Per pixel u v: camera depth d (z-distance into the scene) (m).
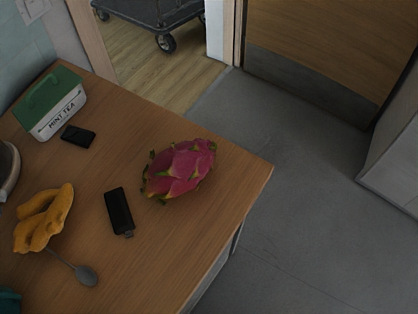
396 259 1.154
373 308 1.045
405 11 0.789
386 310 1.025
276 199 1.371
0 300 0.283
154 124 0.494
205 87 1.749
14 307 0.312
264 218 1.327
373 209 1.306
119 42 2.062
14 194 0.435
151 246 0.390
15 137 0.502
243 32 1.584
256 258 1.234
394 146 0.952
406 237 1.205
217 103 1.680
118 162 0.459
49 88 0.472
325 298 1.109
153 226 0.404
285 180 1.418
